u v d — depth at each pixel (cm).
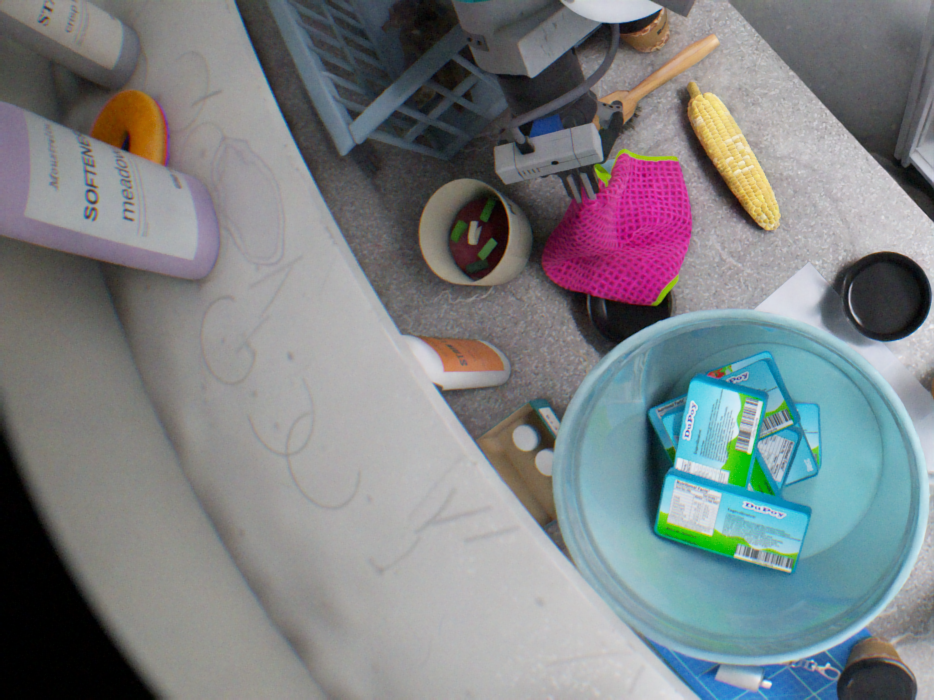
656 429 79.6
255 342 41.1
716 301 90.4
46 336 31.6
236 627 32.1
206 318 41.3
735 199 93.7
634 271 86.2
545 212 93.0
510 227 84.1
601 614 37.6
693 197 93.7
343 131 70.5
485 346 85.1
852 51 195.6
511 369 87.8
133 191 34.4
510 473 81.8
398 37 92.3
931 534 83.1
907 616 80.3
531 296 90.2
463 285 90.4
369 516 38.4
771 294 90.7
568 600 37.7
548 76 63.6
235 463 38.7
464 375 74.9
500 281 88.1
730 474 74.2
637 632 79.1
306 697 32.6
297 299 42.0
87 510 26.5
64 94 45.8
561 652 36.7
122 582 25.4
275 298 42.0
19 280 31.3
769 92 97.2
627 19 49.6
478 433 85.4
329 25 85.0
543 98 64.4
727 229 92.7
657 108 96.6
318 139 95.3
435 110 82.4
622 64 98.2
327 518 38.2
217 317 41.4
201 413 39.4
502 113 96.4
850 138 95.7
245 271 42.4
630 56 98.5
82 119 45.2
